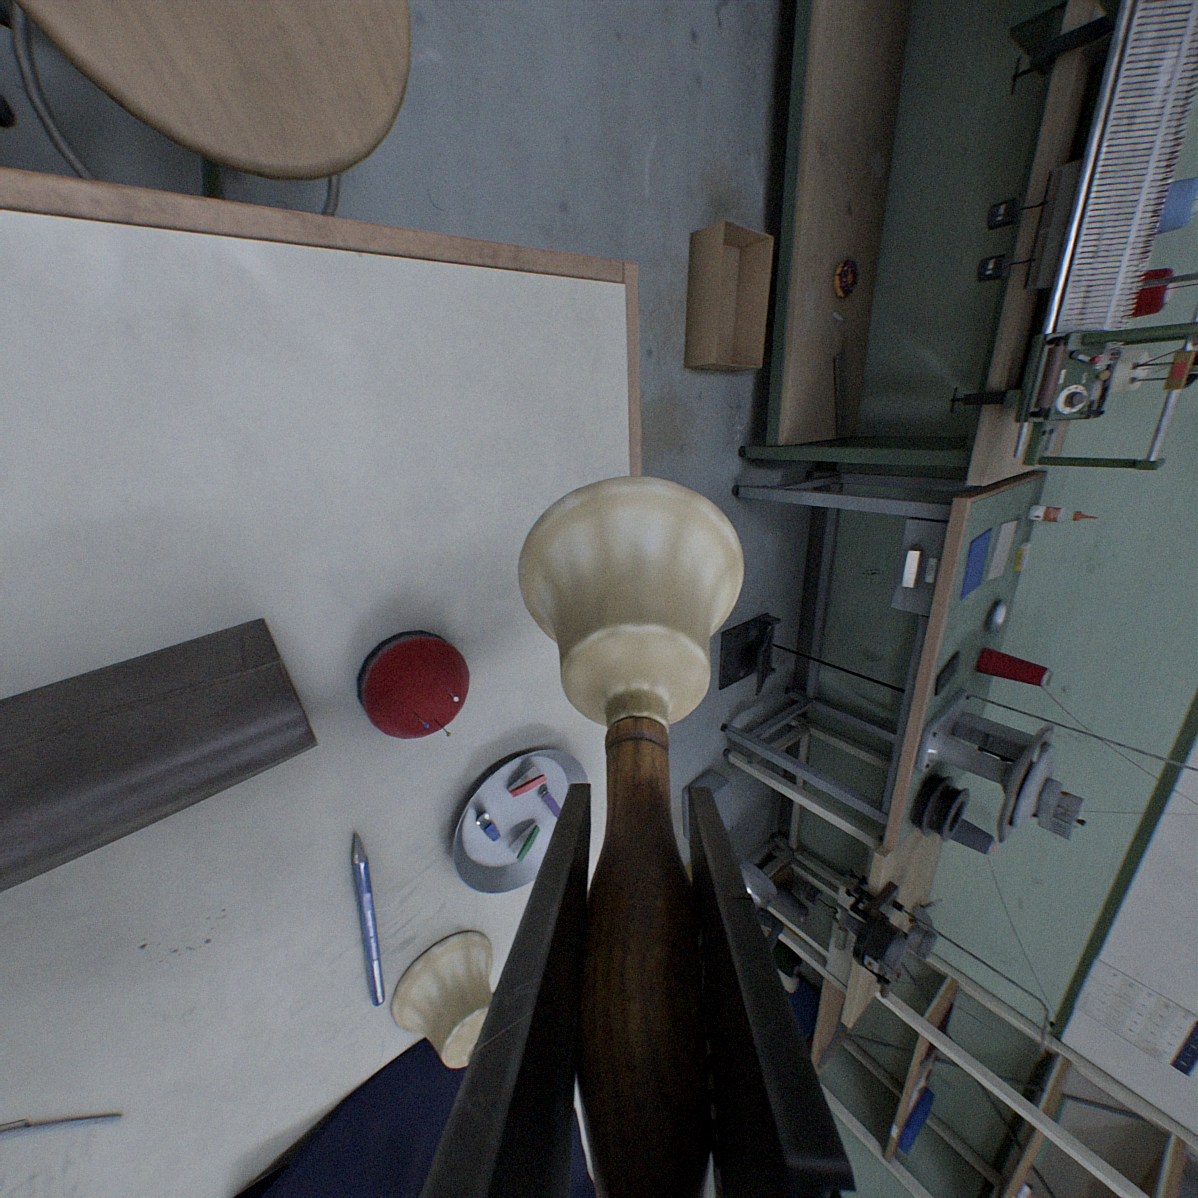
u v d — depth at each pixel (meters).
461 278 0.276
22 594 0.207
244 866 0.288
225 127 0.448
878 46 1.435
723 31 1.319
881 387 1.835
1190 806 1.473
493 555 0.331
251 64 0.450
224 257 0.218
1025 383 0.954
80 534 0.213
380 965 0.351
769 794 2.621
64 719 0.196
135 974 0.269
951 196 1.549
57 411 0.200
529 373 0.314
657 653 0.137
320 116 0.485
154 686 0.211
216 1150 0.323
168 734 0.192
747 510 1.899
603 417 0.355
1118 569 1.466
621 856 0.102
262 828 0.289
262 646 0.232
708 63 1.317
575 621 0.149
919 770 1.493
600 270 0.325
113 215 0.196
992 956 2.040
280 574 0.261
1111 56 0.783
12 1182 0.260
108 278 0.199
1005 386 1.102
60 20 0.381
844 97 1.406
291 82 0.468
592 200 1.225
